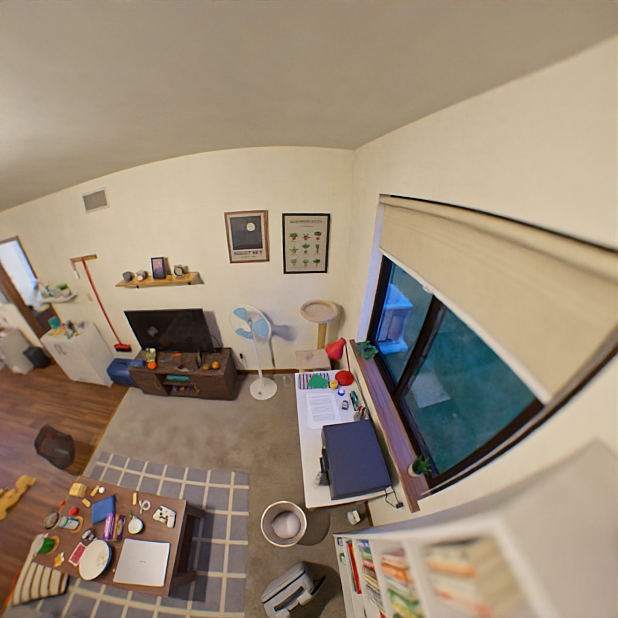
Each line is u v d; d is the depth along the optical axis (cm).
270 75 38.4
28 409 135.5
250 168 138.3
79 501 68.2
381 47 25.2
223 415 195.9
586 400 18.5
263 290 193.4
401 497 77.4
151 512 78.4
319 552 91.6
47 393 162.8
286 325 216.7
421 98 43.3
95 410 166.0
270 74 37.9
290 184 148.2
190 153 121.2
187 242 161.3
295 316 211.9
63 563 40.4
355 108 60.1
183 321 180.1
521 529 10.3
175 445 157.2
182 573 63.2
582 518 8.8
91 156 66.9
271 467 152.3
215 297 191.6
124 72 24.2
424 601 17.2
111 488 82.7
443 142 51.5
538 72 17.8
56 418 140.4
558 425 22.5
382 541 44.1
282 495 130.6
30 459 95.5
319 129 90.7
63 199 115.6
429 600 17.2
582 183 17.9
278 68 35.3
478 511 18.3
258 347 228.8
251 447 168.0
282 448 169.5
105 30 13.8
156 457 141.8
